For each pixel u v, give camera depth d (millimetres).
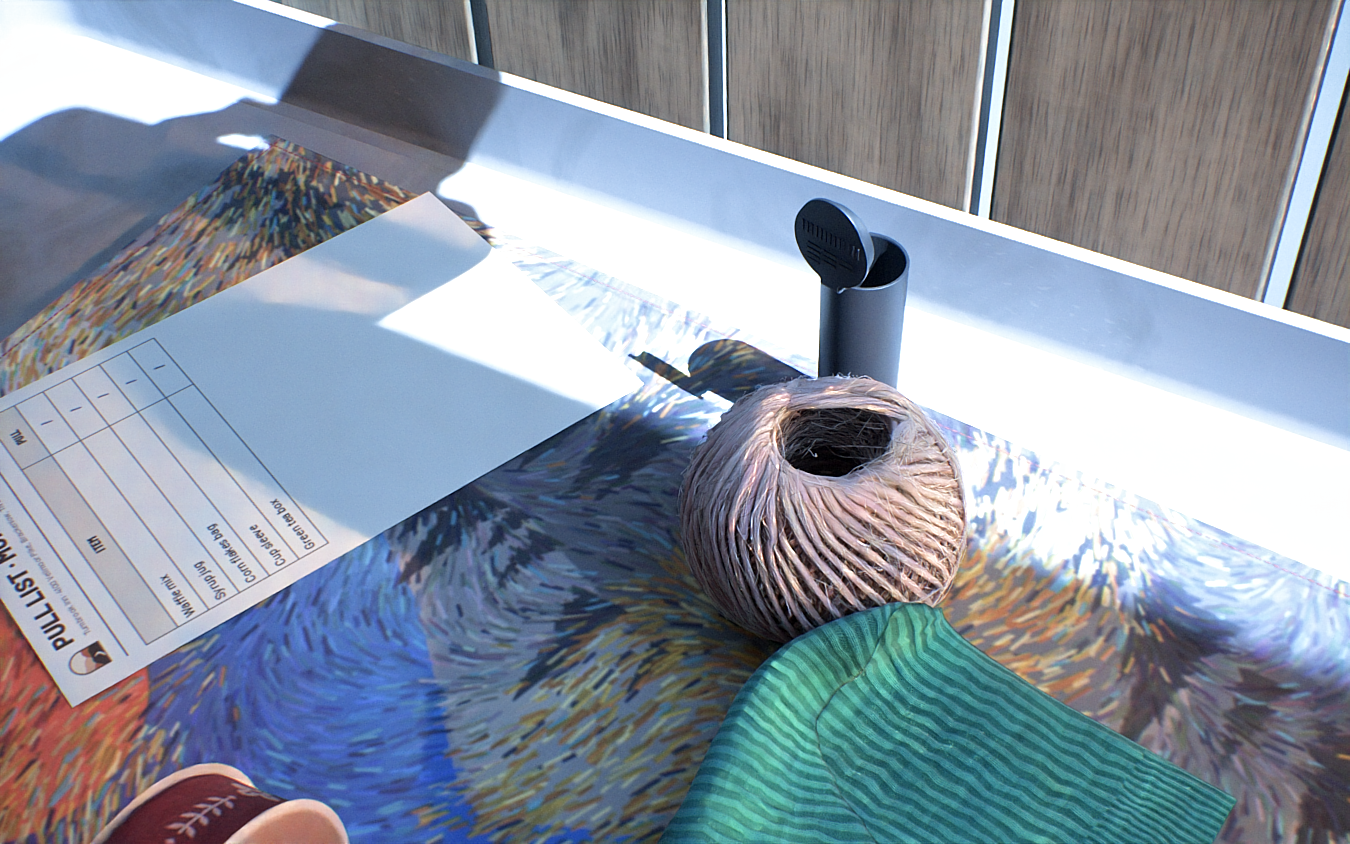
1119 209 837
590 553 575
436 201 701
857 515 500
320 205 703
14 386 638
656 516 585
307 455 607
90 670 548
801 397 526
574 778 516
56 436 618
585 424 615
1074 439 605
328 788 517
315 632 557
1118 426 608
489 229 690
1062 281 610
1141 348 612
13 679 548
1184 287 589
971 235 616
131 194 716
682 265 674
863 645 498
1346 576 560
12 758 528
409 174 719
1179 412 612
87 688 544
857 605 505
